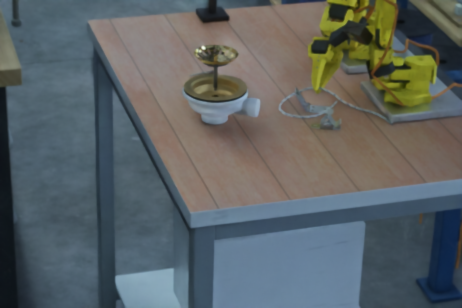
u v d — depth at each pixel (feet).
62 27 16.845
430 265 11.595
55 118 14.508
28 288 11.515
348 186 7.305
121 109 14.758
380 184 7.336
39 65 15.766
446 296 11.527
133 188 13.162
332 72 8.291
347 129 7.935
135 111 8.087
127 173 13.435
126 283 10.254
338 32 8.136
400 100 8.120
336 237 9.431
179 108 8.123
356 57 8.735
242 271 9.326
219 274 9.280
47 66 15.746
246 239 9.215
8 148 8.633
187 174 7.372
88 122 14.444
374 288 11.682
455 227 11.306
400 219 12.774
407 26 13.500
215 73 7.852
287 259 9.393
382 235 12.497
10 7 17.414
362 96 8.359
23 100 14.892
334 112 8.139
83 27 16.864
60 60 15.915
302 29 9.327
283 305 9.567
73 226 12.473
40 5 17.506
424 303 11.492
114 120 14.506
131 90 8.335
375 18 8.096
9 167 8.697
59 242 12.210
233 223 7.148
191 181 7.302
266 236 9.255
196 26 9.317
